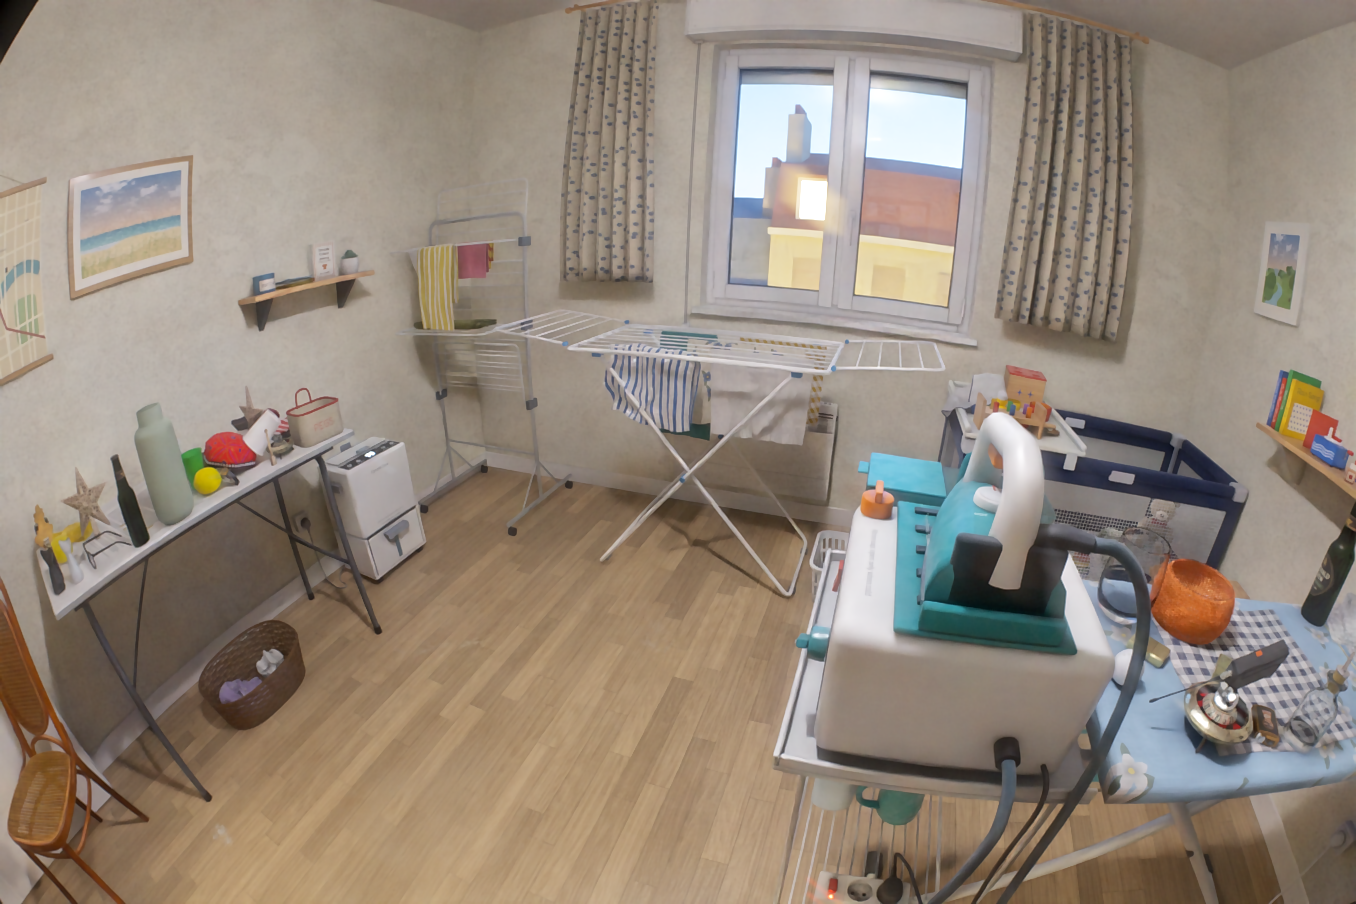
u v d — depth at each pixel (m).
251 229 1.273
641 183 2.115
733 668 1.777
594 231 2.250
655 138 2.148
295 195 1.421
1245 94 1.286
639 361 1.901
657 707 1.593
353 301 1.885
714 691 1.675
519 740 1.403
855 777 0.458
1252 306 1.530
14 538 0.458
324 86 1.332
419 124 1.923
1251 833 0.989
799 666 0.580
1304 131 0.989
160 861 0.586
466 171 2.348
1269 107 1.153
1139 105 1.593
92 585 0.563
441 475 2.688
